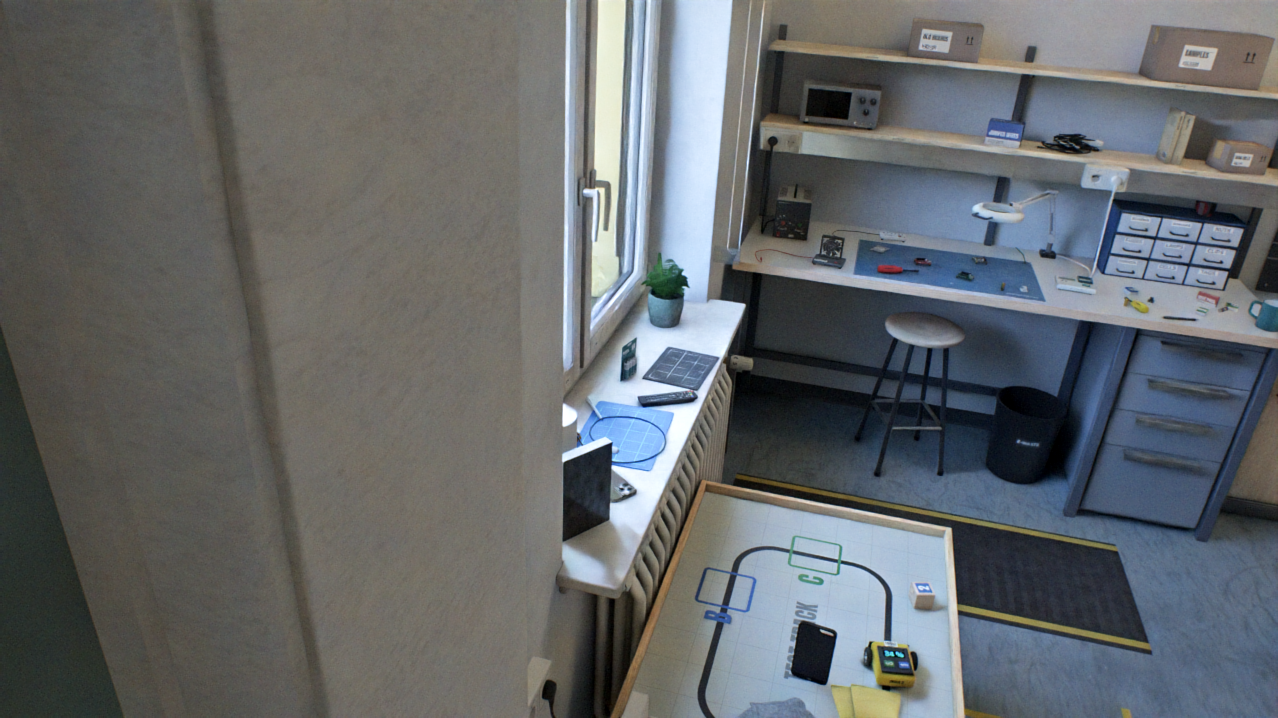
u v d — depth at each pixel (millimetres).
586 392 2489
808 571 2305
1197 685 2686
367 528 350
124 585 308
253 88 245
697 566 2300
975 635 2842
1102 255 3465
